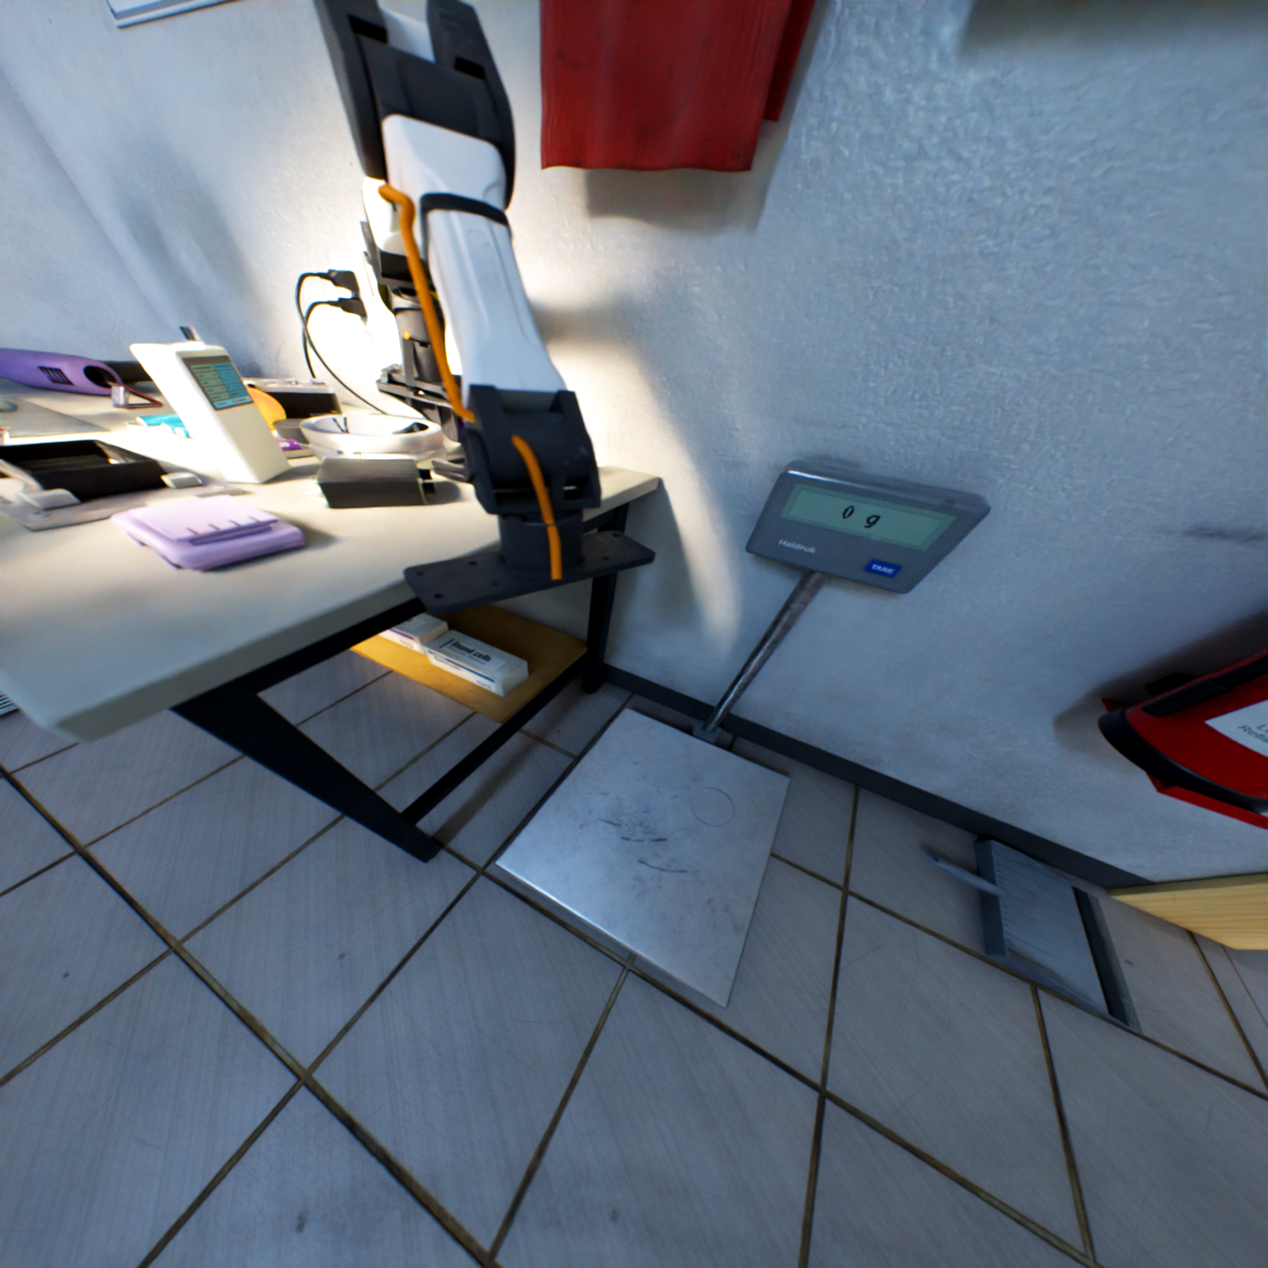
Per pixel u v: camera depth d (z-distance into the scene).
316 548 0.324
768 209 0.382
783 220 0.383
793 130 0.345
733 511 0.609
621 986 0.600
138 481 0.356
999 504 0.456
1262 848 0.592
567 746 0.941
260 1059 0.507
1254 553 0.391
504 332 0.238
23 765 0.778
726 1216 0.448
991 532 0.477
